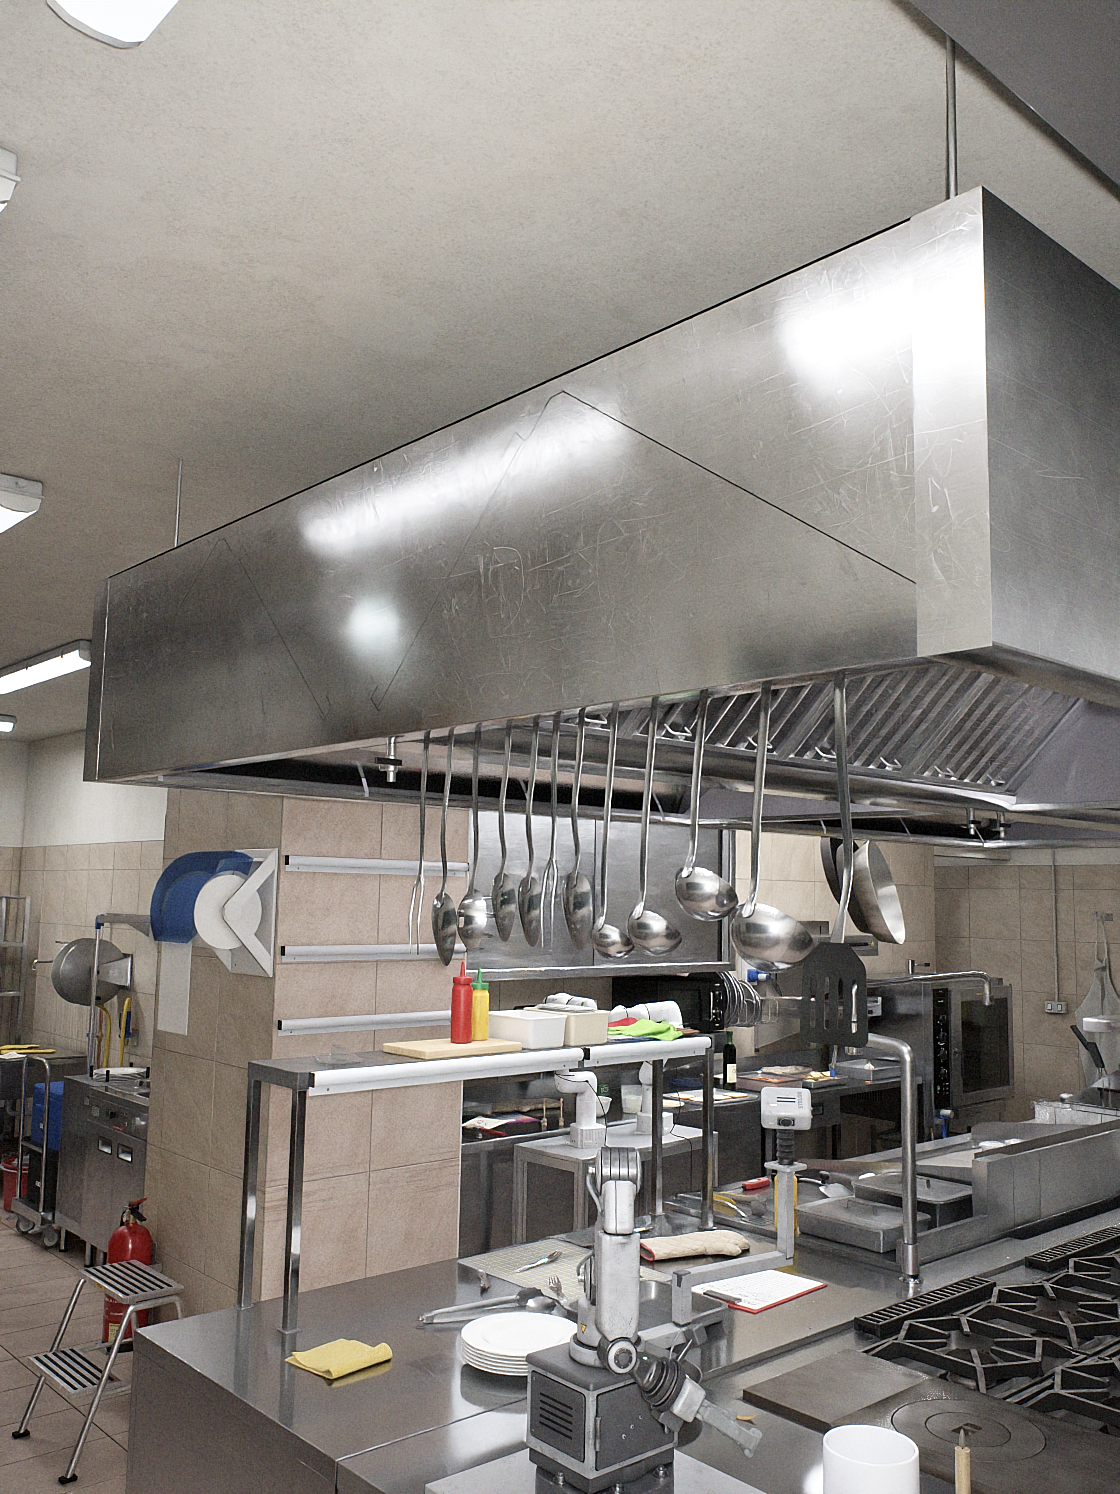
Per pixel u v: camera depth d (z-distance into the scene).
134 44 1.492
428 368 2.592
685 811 4.439
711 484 1.575
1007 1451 2.224
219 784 3.202
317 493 2.321
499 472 1.909
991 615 1.268
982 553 1.281
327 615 2.253
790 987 7.178
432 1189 4.604
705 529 1.576
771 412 1.512
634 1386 1.980
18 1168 6.720
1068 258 1.451
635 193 1.935
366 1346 2.675
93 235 2.089
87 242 2.112
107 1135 5.973
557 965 5.606
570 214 1.998
